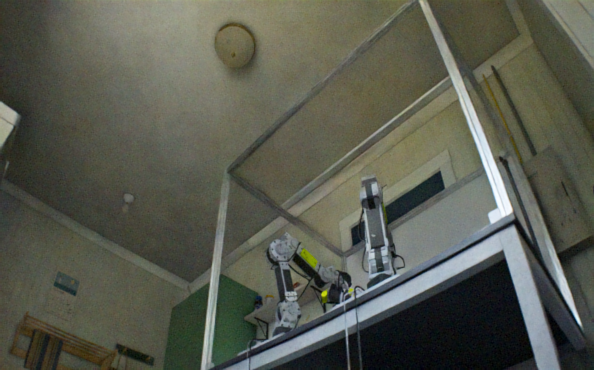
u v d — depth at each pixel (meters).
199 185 3.557
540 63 2.432
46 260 3.514
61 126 3.009
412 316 1.163
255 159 3.357
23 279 3.264
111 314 3.847
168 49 2.608
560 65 1.939
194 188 3.582
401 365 1.467
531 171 2.104
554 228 1.881
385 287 1.043
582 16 1.306
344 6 2.452
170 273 4.580
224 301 3.377
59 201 3.652
